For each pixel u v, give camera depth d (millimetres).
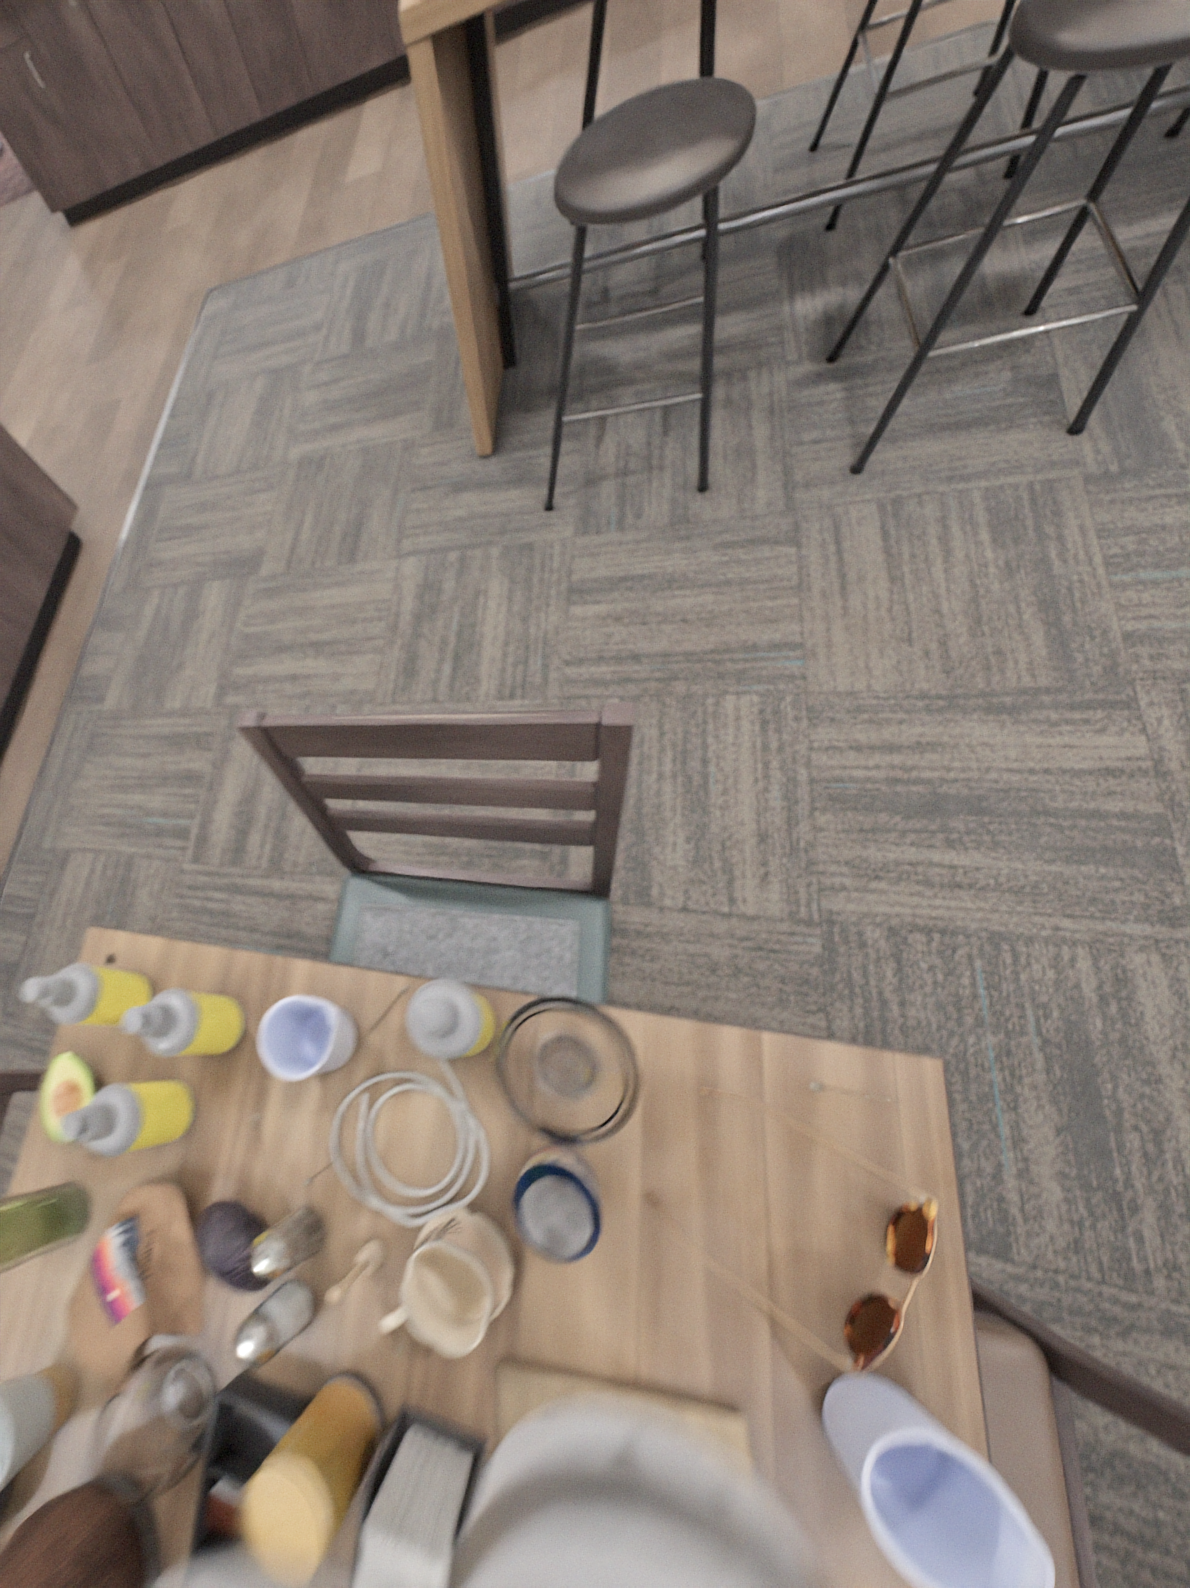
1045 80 1405
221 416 2400
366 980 658
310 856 1587
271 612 1938
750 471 1521
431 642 1683
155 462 2452
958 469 1347
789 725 1289
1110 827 1053
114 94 2956
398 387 2091
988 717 1170
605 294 1900
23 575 2139
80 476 2614
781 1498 427
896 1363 430
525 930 881
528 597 1623
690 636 1431
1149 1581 788
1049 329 1143
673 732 1369
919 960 1083
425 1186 571
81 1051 754
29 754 2114
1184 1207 883
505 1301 499
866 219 1655
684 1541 99
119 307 3023
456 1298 524
